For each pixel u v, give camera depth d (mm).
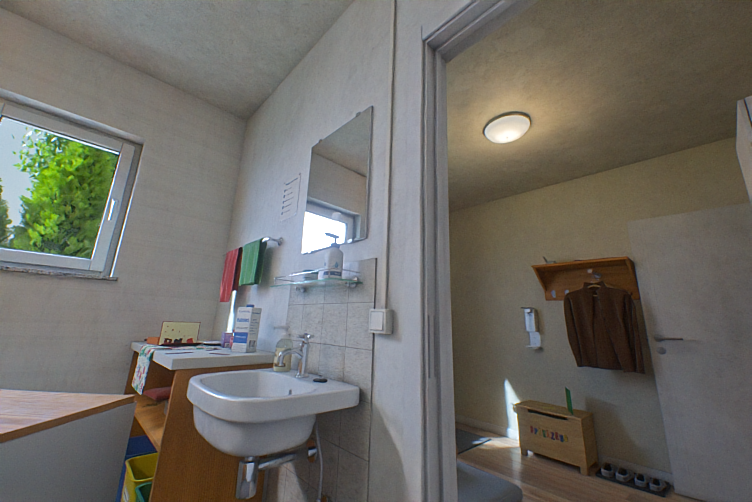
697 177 2586
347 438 978
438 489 781
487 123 2417
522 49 1788
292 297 1408
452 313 3943
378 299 1011
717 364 2196
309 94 1734
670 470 2371
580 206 3149
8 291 1544
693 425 2216
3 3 1651
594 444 2643
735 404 2103
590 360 2659
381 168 1138
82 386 1664
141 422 1320
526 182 3346
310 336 1106
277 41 1800
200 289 2102
